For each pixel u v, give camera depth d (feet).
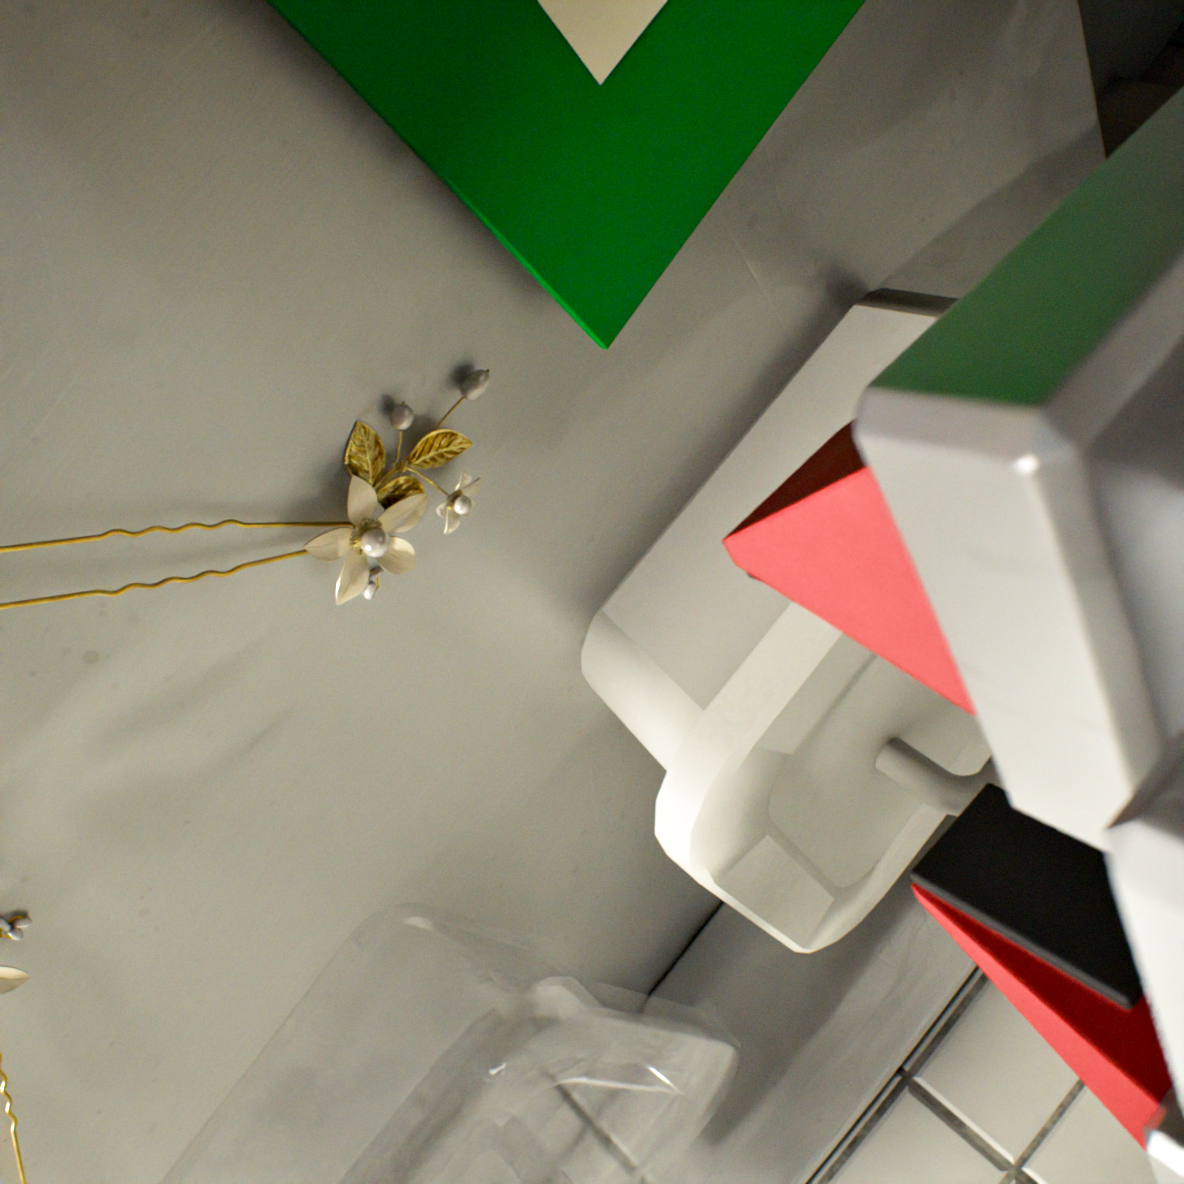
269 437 0.653
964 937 0.352
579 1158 1.280
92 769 0.674
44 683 0.625
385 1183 1.149
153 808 0.719
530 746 0.956
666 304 0.818
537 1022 1.193
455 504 0.734
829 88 0.822
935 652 0.210
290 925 0.860
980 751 1.018
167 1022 0.818
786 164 0.831
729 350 0.888
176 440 0.613
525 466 0.801
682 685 0.814
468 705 0.879
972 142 0.976
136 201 0.535
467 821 0.947
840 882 0.947
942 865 0.365
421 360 0.700
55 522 0.586
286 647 0.734
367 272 0.644
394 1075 1.059
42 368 0.543
